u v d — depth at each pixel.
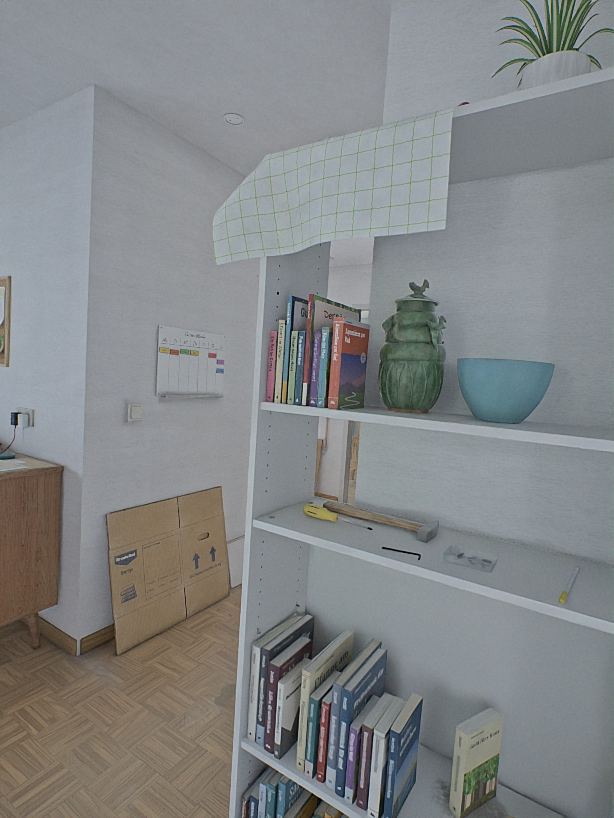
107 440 2.066
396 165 0.855
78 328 1.969
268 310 1.069
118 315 2.053
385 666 1.141
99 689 1.840
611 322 0.942
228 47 1.602
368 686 1.058
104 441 2.053
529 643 1.022
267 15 1.447
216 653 2.122
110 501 2.108
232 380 2.724
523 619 1.027
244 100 1.910
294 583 1.280
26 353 2.209
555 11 0.797
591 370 0.963
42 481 1.970
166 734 1.637
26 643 2.104
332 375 0.983
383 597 1.209
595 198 0.952
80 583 2.020
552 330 1.000
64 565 2.075
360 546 0.961
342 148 0.918
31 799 1.365
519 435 0.776
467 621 1.094
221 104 1.950
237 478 2.846
